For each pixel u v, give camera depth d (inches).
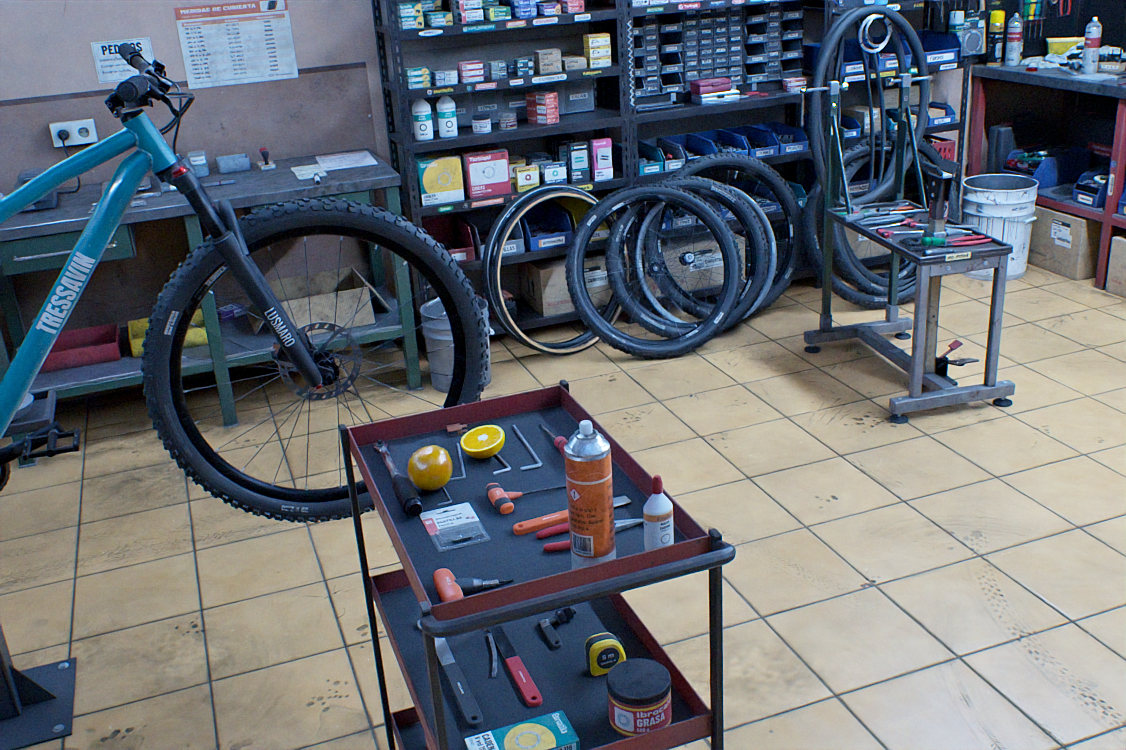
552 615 81.59
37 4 158.18
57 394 154.96
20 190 80.96
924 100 185.10
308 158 175.93
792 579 118.73
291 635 115.24
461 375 98.01
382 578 85.56
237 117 172.61
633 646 77.55
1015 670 102.71
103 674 111.18
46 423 97.24
